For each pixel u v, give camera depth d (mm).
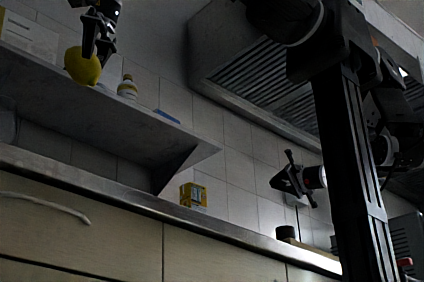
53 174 899
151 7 2482
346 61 1017
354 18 1034
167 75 2378
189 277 1042
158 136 1862
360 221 867
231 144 2484
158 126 1804
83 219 907
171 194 2105
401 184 3328
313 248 1454
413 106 2623
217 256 1115
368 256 838
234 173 2418
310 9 950
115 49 1203
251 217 2380
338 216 887
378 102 1049
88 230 928
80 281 881
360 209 861
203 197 1214
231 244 1160
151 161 2029
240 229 1164
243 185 2428
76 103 1693
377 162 1011
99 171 1910
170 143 1904
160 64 2374
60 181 911
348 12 1024
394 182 3306
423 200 3482
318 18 968
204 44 2432
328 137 968
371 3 2141
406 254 2277
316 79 1020
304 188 1289
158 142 1899
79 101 1683
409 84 2448
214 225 1114
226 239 1148
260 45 2226
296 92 2509
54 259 865
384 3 3008
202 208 1199
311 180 1256
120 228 975
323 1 1044
